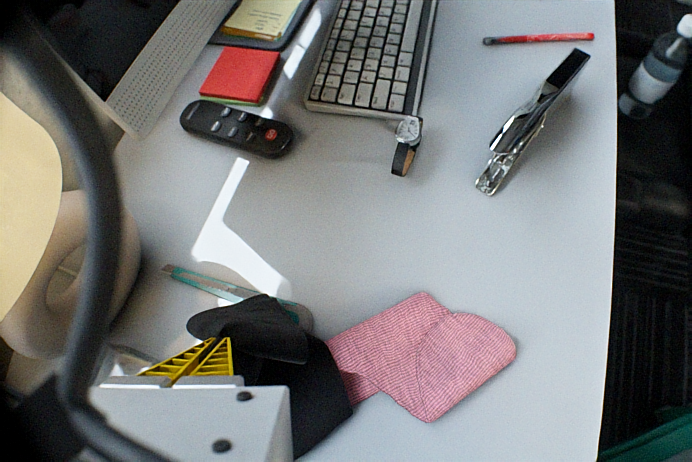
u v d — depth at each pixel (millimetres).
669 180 675
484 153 420
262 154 403
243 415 134
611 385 1002
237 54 467
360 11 494
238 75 452
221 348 216
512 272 365
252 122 413
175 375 174
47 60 54
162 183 406
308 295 356
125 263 335
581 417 312
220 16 378
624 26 1572
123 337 339
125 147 426
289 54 482
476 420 313
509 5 519
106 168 67
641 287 1113
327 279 363
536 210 391
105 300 73
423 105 447
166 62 325
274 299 339
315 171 411
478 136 429
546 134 430
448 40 490
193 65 477
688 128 717
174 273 361
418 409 314
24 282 189
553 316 348
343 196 399
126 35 276
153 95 319
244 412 136
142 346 336
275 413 136
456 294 356
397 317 337
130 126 304
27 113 341
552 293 356
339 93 434
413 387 321
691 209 644
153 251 374
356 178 407
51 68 55
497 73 467
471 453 303
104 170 67
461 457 301
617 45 804
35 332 255
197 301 354
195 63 479
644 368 1018
